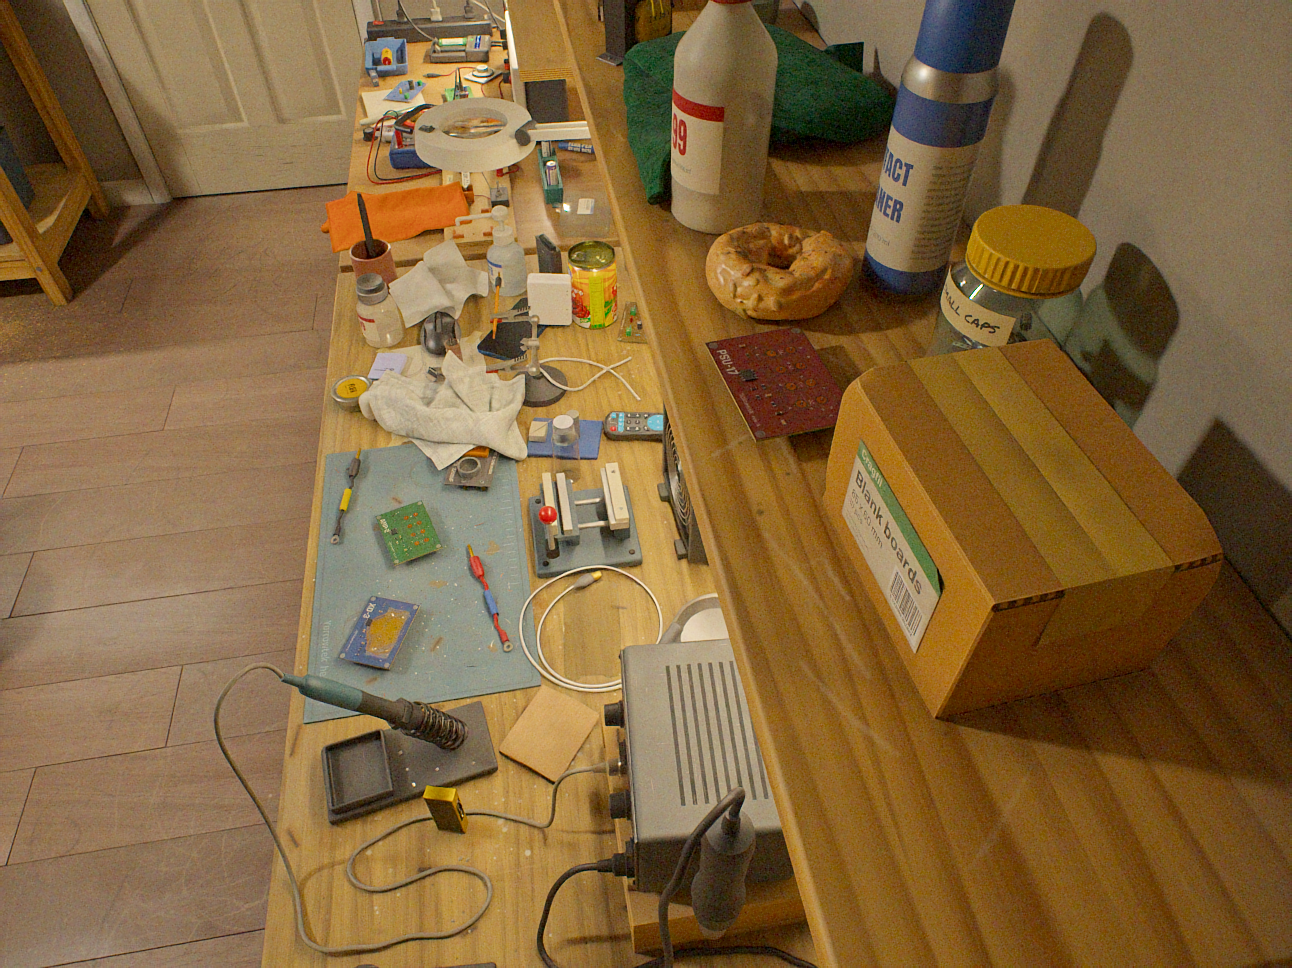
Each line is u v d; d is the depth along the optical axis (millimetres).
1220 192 403
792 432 465
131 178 3090
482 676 953
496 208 1340
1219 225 406
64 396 2459
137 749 1749
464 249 1519
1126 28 448
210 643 1915
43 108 2793
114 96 2874
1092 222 494
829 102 674
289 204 3152
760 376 495
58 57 2777
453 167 1087
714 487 455
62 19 2703
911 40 677
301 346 2606
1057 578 311
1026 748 358
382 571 1049
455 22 2106
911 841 333
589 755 895
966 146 484
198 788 1696
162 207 3137
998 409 370
